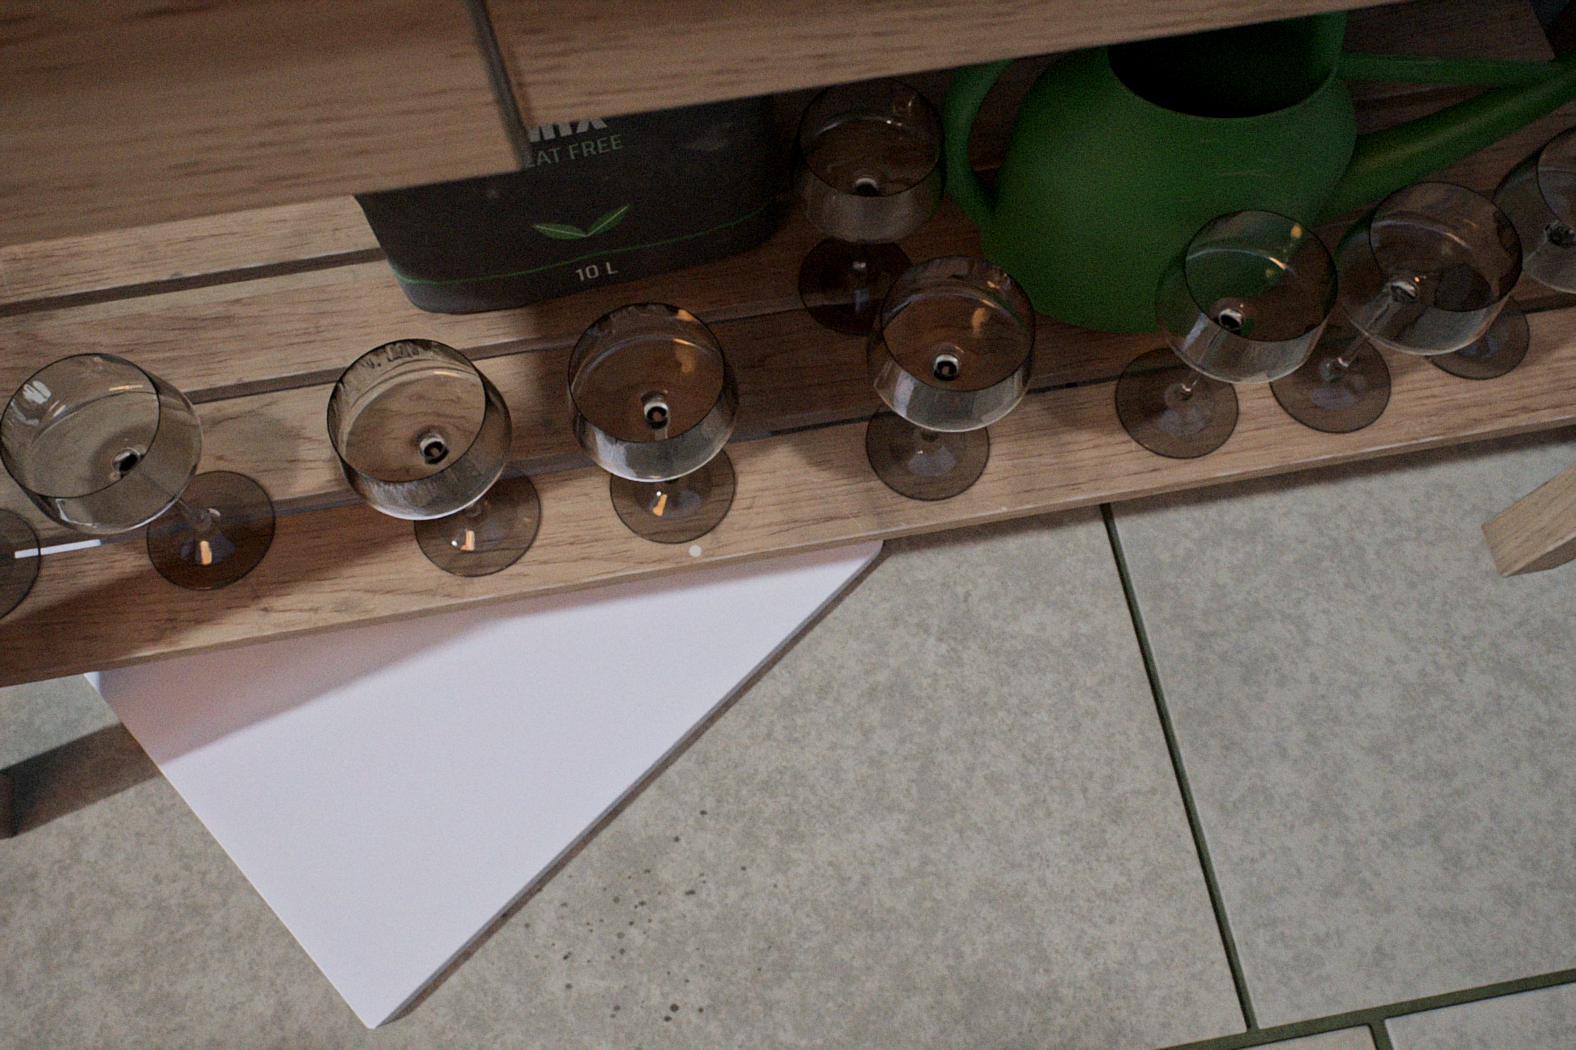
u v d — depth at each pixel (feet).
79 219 1.009
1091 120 2.254
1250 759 3.095
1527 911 2.970
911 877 2.998
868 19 0.964
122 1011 2.897
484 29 0.907
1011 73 2.935
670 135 2.298
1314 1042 2.875
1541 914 2.968
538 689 3.089
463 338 2.695
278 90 0.916
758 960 2.934
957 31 0.994
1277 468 2.607
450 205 2.332
